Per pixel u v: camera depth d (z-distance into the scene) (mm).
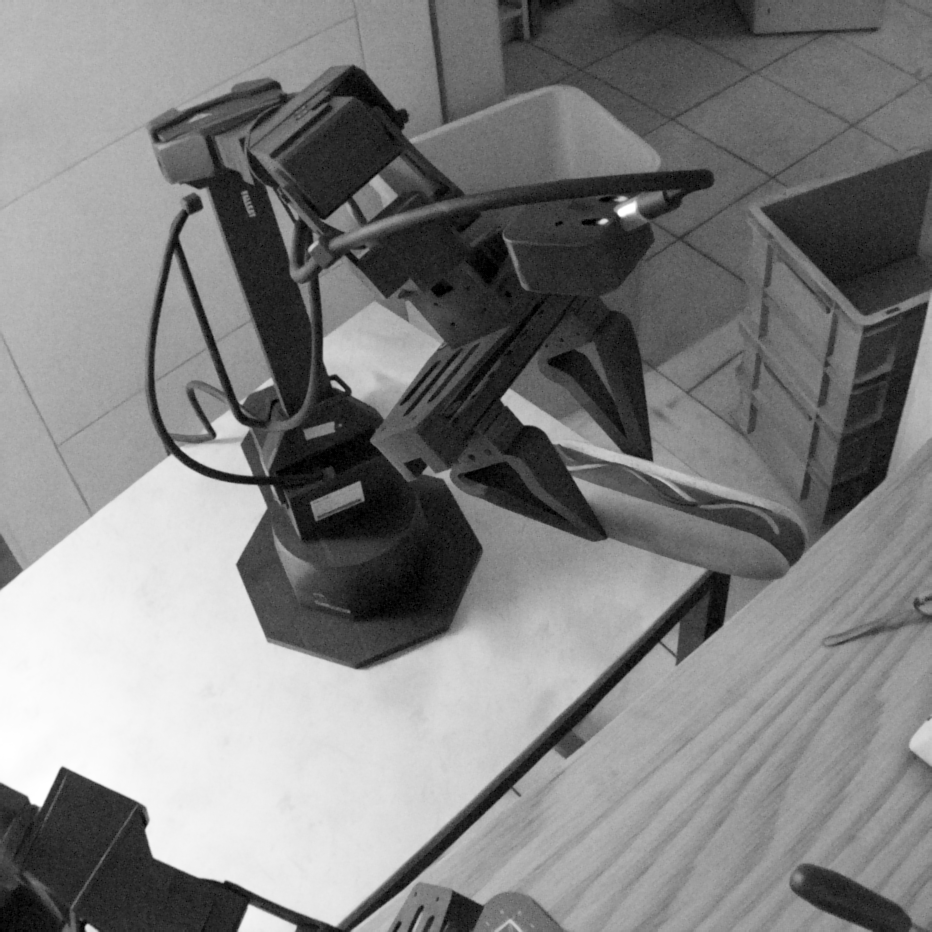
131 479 2036
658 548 575
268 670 1048
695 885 796
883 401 1806
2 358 1707
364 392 1232
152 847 954
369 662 1042
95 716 1033
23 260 1633
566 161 2109
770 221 1787
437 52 1972
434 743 993
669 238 2484
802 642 901
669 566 1076
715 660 900
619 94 2812
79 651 1075
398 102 1929
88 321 1779
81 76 1517
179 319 1901
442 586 1074
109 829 567
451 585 1074
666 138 2693
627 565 1081
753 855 805
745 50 2901
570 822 834
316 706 1023
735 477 2102
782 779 836
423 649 1048
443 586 1074
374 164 529
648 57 2904
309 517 1008
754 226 1815
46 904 918
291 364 945
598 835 826
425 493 1137
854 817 812
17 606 1111
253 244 893
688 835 819
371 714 1014
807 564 943
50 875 551
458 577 1078
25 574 1133
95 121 1577
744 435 2157
